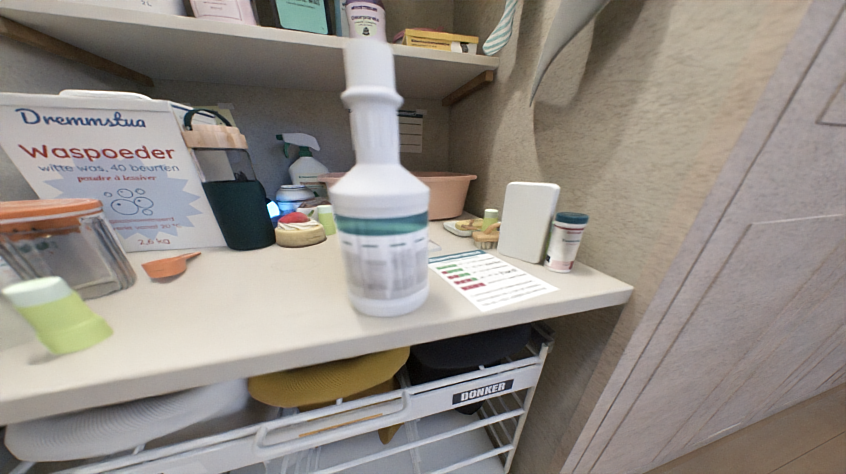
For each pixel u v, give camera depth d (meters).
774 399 0.727
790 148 0.223
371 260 0.197
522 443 0.607
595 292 0.276
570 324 0.409
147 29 0.350
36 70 0.378
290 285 0.288
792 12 0.170
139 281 0.295
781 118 0.203
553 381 0.468
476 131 0.623
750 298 0.349
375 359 0.343
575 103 0.347
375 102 0.166
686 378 0.426
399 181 0.183
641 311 0.290
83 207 0.277
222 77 0.553
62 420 0.265
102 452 0.255
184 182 0.363
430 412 0.399
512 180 0.508
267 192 0.728
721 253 0.272
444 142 0.804
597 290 0.280
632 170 0.288
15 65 0.355
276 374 0.324
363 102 0.166
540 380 0.506
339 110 0.687
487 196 0.613
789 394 0.757
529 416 0.562
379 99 0.165
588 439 0.430
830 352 0.644
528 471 0.597
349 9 0.429
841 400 0.904
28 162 0.316
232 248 0.392
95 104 0.304
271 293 0.270
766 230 0.277
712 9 0.211
